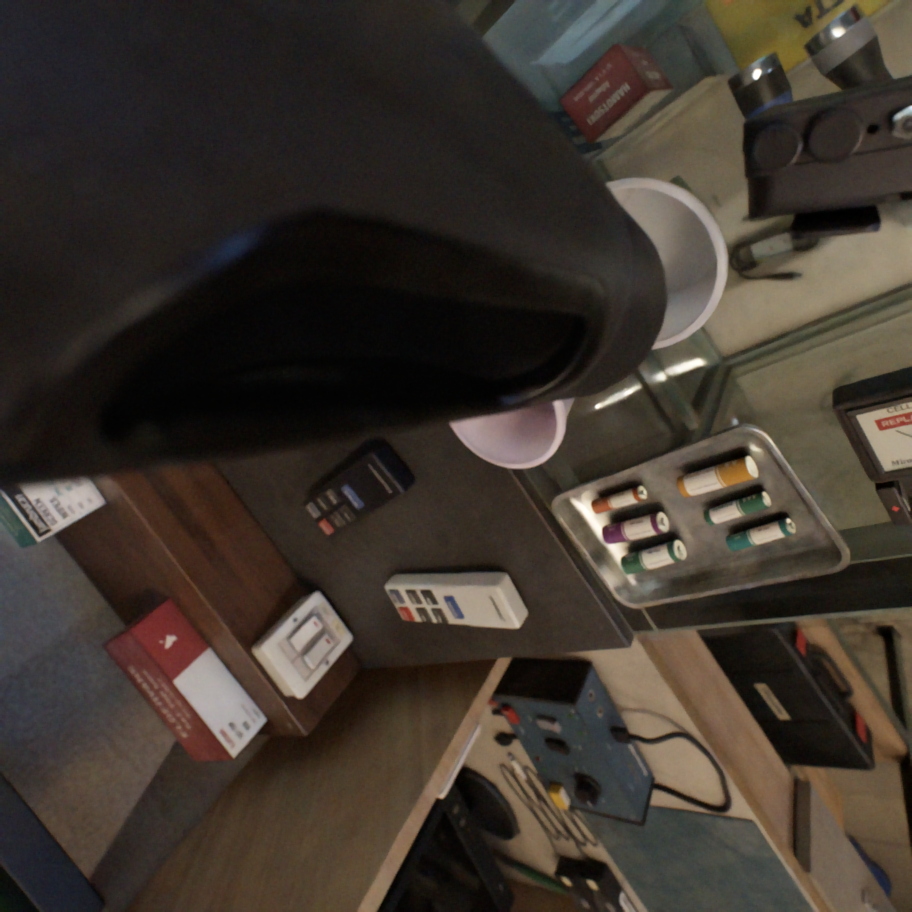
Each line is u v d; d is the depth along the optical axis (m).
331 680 0.683
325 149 0.057
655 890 0.817
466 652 0.592
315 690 0.666
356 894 0.506
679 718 0.651
